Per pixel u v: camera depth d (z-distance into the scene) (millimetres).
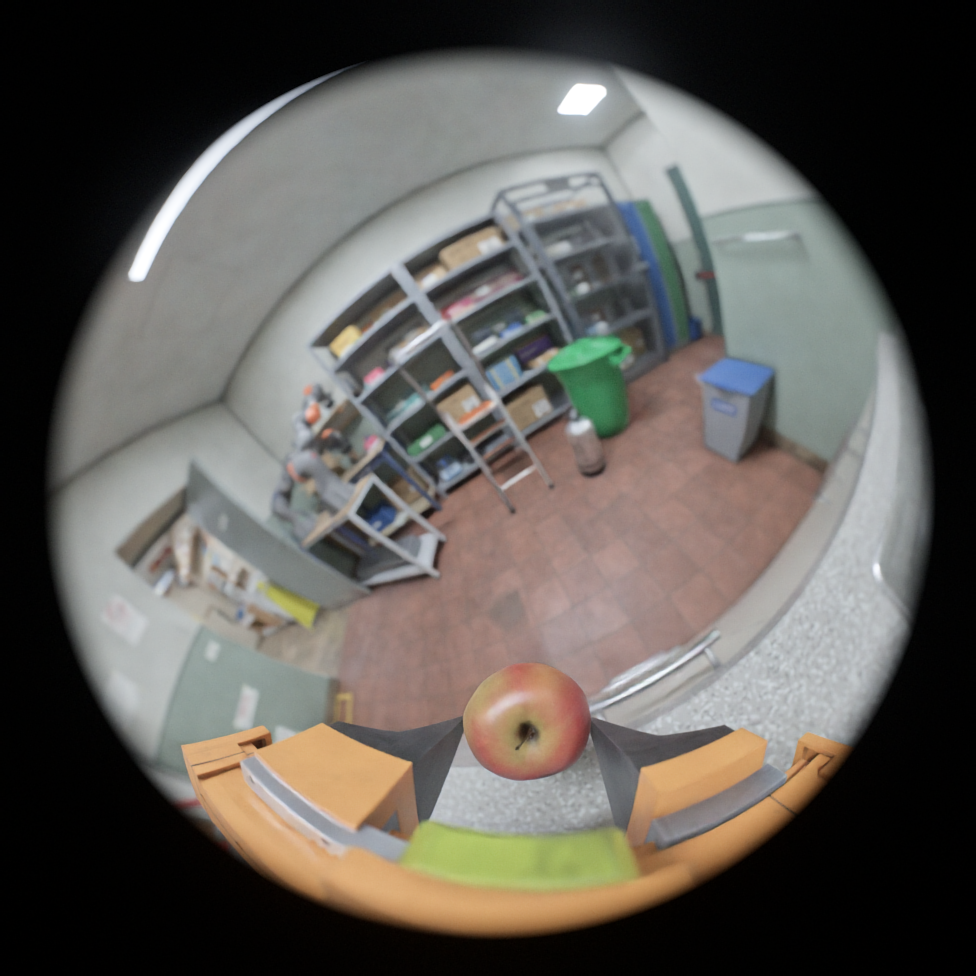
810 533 160
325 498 1085
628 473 1224
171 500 663
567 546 1161
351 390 1817
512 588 1172
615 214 812
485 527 1649
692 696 69
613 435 1506
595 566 992
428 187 801
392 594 1703
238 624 2805
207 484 860
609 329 1507
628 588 821
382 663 1219
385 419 2078
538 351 1886
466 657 1001
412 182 683
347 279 1199
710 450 928
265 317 1078
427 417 2177
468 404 1824
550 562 1157
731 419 677
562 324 1494
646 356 1662
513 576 1225
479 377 1653
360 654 1379
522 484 1748
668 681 206
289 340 1329
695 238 775
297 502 1999
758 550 507
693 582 650
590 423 1148
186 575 1764
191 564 1769
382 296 1335
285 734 167
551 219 921
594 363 1097
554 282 1205
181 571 1681
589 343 1118
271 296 929
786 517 457
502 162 680
